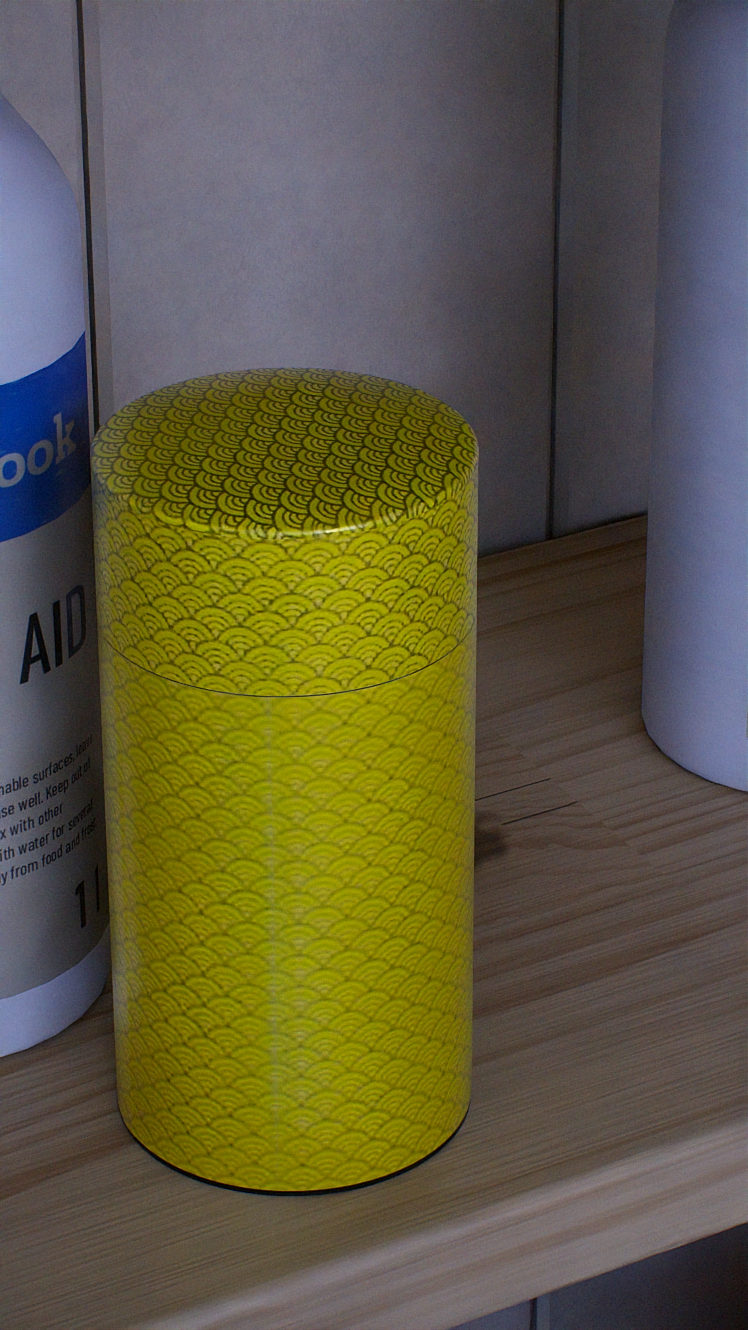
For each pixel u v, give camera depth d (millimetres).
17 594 795
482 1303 805
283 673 742
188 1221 794
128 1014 804
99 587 765
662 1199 819
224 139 978
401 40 992
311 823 758
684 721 948
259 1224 793
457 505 748
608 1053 848
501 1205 799
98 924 854
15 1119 827
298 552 730
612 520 1095
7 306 766
